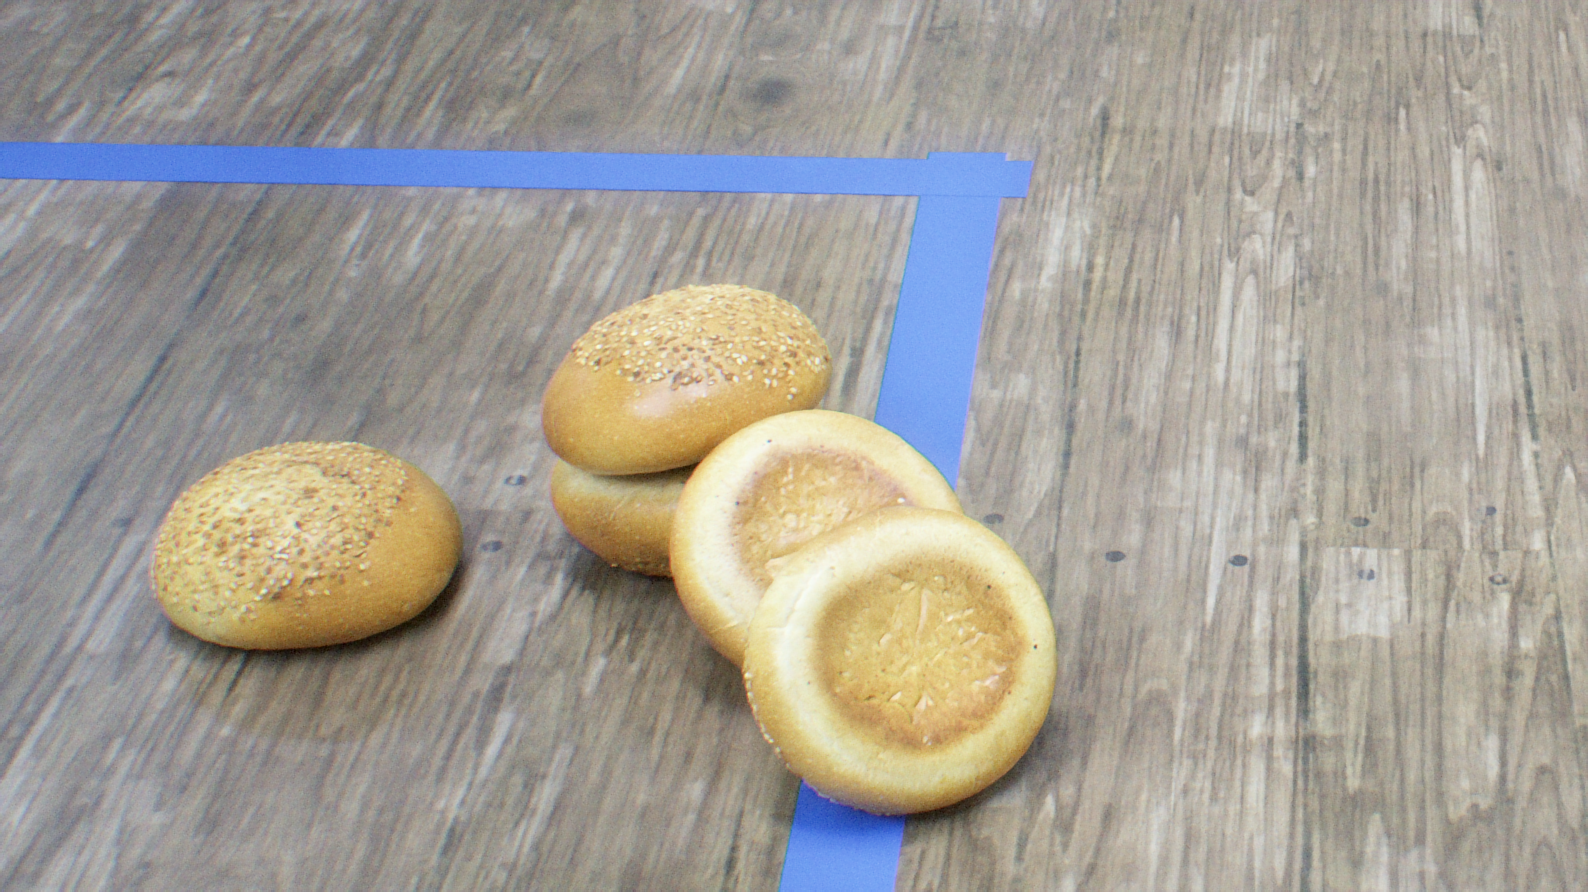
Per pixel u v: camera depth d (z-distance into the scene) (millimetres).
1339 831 774
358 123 1100
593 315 987
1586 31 1200
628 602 851
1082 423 939
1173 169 1088
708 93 1129
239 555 813
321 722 800
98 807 768
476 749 793
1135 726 809
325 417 929
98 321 974
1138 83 1148
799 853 761
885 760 757
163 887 743
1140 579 868
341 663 823
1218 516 897
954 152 1094
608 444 821
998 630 779
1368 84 1153
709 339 830
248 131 1092
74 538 870
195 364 953
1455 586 869
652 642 835
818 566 765
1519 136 1119
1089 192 1071
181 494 891
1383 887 756
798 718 753
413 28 1170
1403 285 1020
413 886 746
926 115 1119
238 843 758
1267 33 1190
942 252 1030
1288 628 849
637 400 820
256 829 763
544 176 1068
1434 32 1195
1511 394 961
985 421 938
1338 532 891
